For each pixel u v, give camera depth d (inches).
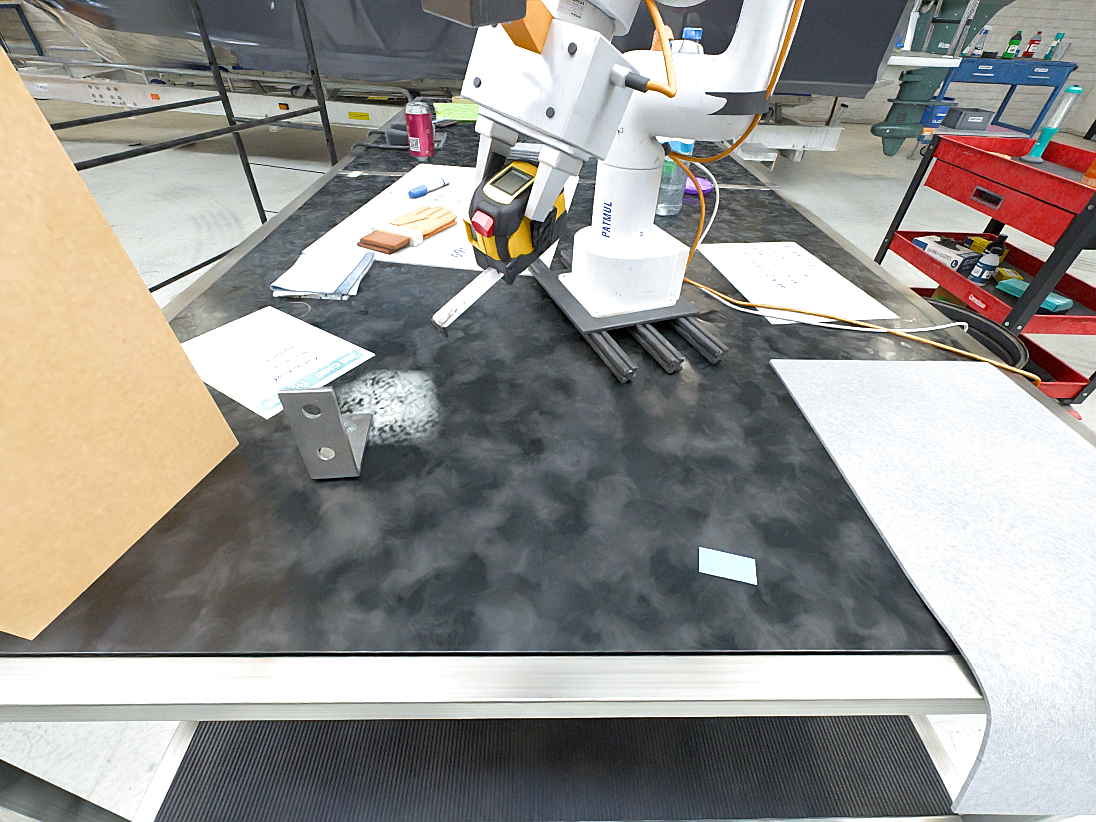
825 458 19.90
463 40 120.54
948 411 22.37
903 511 17.74
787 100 149.70
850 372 24.49
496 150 14.75
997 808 13.88
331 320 26.60
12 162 11.72
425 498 17.50
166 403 16.14
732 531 16.93
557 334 26.42
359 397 21.68
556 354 24.93
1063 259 56.18
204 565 15.15
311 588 14.71
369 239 33.41
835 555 16.35
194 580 14.76
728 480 18.76
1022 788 13.55
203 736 28.38
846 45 123.10
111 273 14.11
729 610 14.71
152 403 15.69
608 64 12.15
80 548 14.15
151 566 15.05
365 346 24.79
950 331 28.42
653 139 23.11
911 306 30.68
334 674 12.90
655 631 14.13
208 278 29.78
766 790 27.49
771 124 145.99
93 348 13.86
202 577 14.84
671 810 26.66
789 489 18.53
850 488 18.69
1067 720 12.99
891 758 28.92
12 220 11.84
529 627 14.07
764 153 136.15
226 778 26.96
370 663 13.14
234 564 15.22
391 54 122.27
